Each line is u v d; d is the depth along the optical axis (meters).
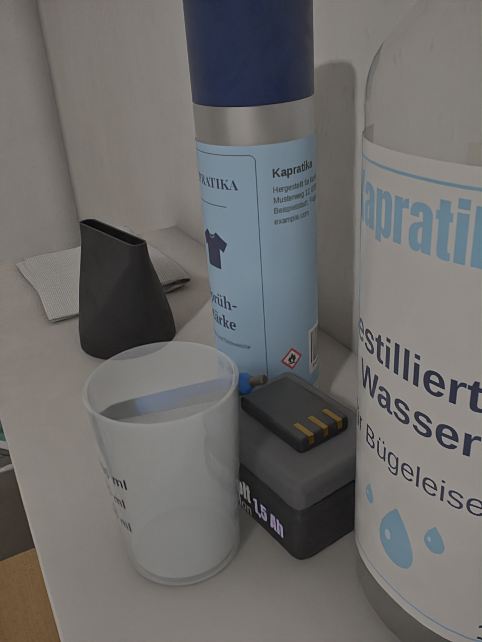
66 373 0.416
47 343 0.456
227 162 0.283
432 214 0.152
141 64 0.644
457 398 0.165
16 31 1.024
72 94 0.959
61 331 0.472
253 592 0.253
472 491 0.174
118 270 0.407
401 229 0.162
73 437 0.353
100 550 0.278
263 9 0.253
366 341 0.194
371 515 0.217
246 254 0.300
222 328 0.330
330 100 0.367
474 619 0.194
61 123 1.091
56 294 0.514
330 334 0.439
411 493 0.192
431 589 0.200
